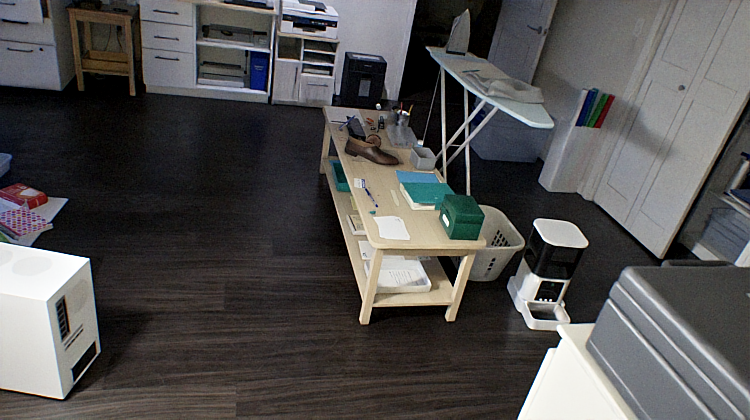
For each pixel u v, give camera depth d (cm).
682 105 306.9
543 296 247.3
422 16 697.9
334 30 413.9
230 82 420.7
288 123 404.7
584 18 390.5
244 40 411.3
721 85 283.0
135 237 247.7
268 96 449.1
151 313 207.6
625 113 347.6
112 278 220.9
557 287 245.3
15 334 154.5
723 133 280.8
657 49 326.5
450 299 230.4
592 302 269.1
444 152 302.6
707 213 338.2
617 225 352.8
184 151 332.7
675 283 70.6
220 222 271.2
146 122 359.9
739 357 59.1
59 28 356.2
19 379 164.0
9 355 159.0
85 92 385.7
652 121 329.1
